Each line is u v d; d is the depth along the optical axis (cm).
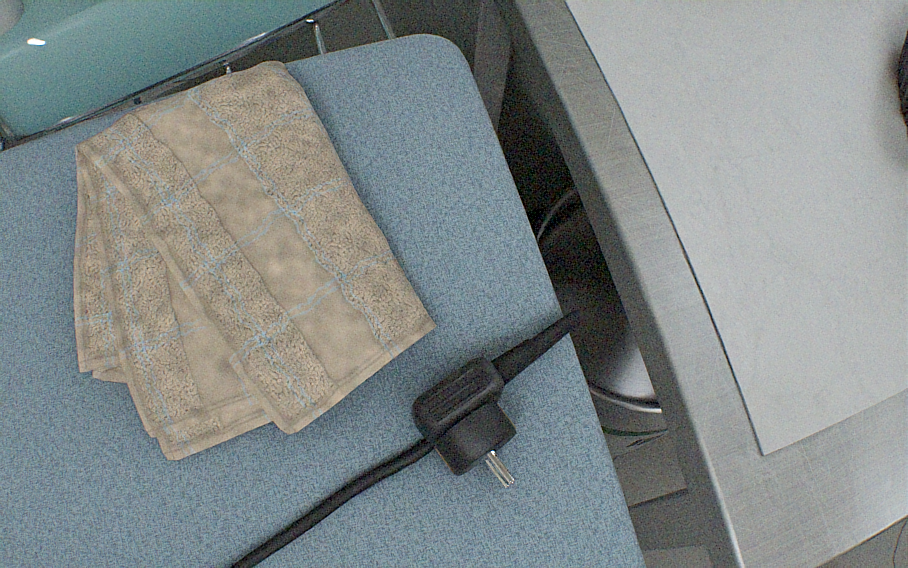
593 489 34.0
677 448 37.9
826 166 41.5
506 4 48.1
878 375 36.1
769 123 42.6
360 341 34.0
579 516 33.4
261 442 34.4
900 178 41.5
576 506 33.6
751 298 37.8
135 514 32.6
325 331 33.7
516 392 35.8
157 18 40.2
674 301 37.9
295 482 33.7
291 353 33.3
